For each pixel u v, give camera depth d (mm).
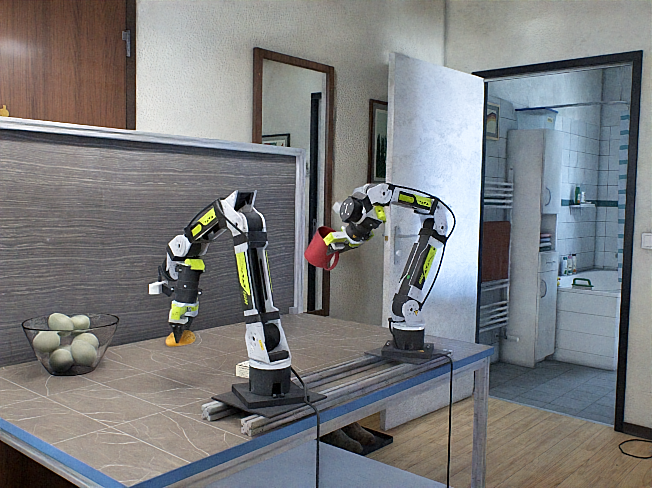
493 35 3858
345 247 1867
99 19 2302
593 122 6187
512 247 4812
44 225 1836
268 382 1389
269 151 2476
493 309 4601
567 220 5811
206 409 1378
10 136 1749
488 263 4438
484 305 4690
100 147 1957
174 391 1578
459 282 3826
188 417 1395
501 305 4889
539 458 3072
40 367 1772
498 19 3832
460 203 3781
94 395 1535
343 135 3388
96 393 1551
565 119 5637
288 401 1381
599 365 4766
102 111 2331
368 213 1735
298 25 3087
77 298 1928
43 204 1830
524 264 4753
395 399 1700
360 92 3474
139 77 2457
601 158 6332
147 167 2091
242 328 2345
